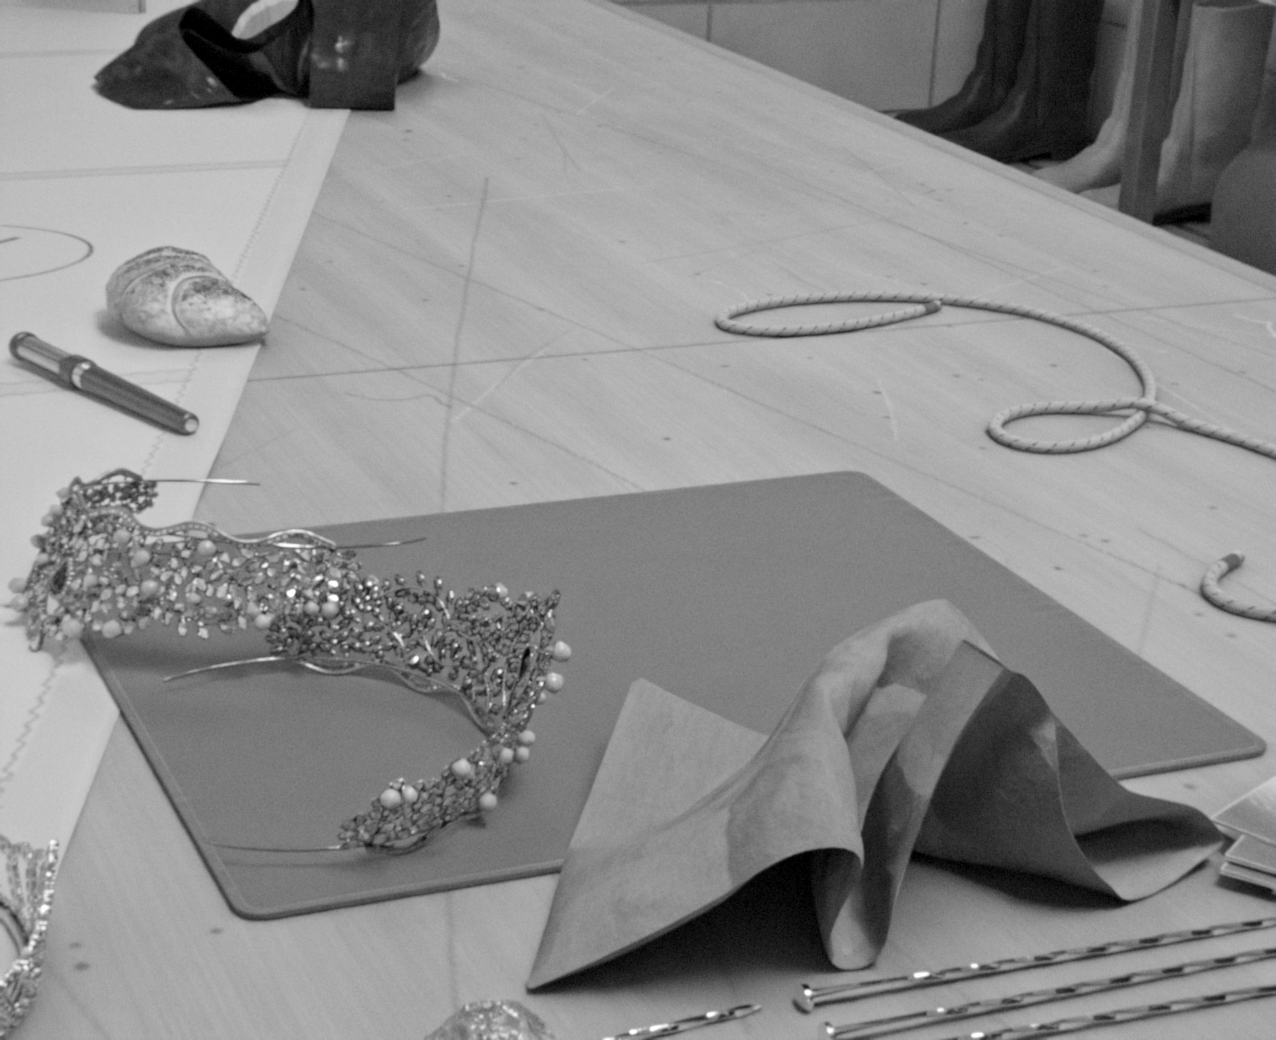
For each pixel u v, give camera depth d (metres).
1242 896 0.750
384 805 0.724
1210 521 1.056
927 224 1.533
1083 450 1.134
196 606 0.920
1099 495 1.081
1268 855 0.755
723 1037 0.666
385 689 0.858
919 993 0.691
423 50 1.869
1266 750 0.846
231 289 1.228
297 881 0.730
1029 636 0.925
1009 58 4.406
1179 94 3.896
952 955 0.711
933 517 1.047
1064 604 0.962
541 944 0.698
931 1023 0.676
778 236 1.489
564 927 0.693
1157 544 1.028
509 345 1.256
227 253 1.400
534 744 0.822
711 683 0.874
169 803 0.778
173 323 1.213
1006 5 4.369
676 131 1.763
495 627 0.830
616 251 1.441
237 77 1.847
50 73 1.867
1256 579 0.995
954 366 1.253
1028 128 4.295
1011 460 1.120
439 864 0.743
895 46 4.601
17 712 0.834
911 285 1.396
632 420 1.152
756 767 0.709
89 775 0.793
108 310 1.238
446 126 1.747
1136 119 3.374
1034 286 1.405
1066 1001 0.690
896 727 0.770
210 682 0.858
